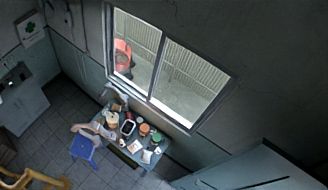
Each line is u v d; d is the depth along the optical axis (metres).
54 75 2.819
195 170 2.369
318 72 0.656
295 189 0.847
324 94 0.690
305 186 0.767
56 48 2.405
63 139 2.371
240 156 0.897
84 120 2.636
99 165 2.305
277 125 1.037
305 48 0.640
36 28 1.794
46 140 2.277
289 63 0.744
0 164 1.613
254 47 0.817
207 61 1.104
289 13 0.594
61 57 2.508
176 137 1.979
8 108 1.698
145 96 1.909
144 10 1.055
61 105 2.672
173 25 1.018
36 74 2.390
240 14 0.747
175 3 0.906
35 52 2.142
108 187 2.157
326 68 0.611
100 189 2.112
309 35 0.589
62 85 2.886
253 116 1.121
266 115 1.046
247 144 1.349
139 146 1.884
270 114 1.021
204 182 1.544
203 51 1.026
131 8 1.099
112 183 2.204
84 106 2.771
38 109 2.321
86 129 2.562
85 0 1.288
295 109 0.876
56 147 2.269
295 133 0.974
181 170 2.531
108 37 1.542
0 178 1.592
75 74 2.584
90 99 2.871
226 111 1.247
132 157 1.814
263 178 0.956
